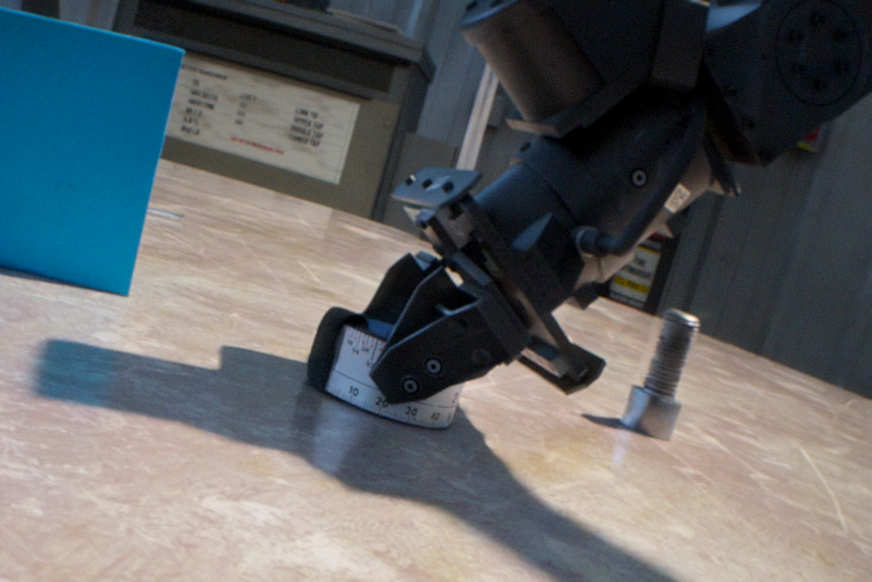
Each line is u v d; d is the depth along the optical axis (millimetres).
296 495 350
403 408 472
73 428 351
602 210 449
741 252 3953
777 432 813
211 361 482
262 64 2848
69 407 369
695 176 453
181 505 315
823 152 3771
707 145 452
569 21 420
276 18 2757
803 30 421
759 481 604
